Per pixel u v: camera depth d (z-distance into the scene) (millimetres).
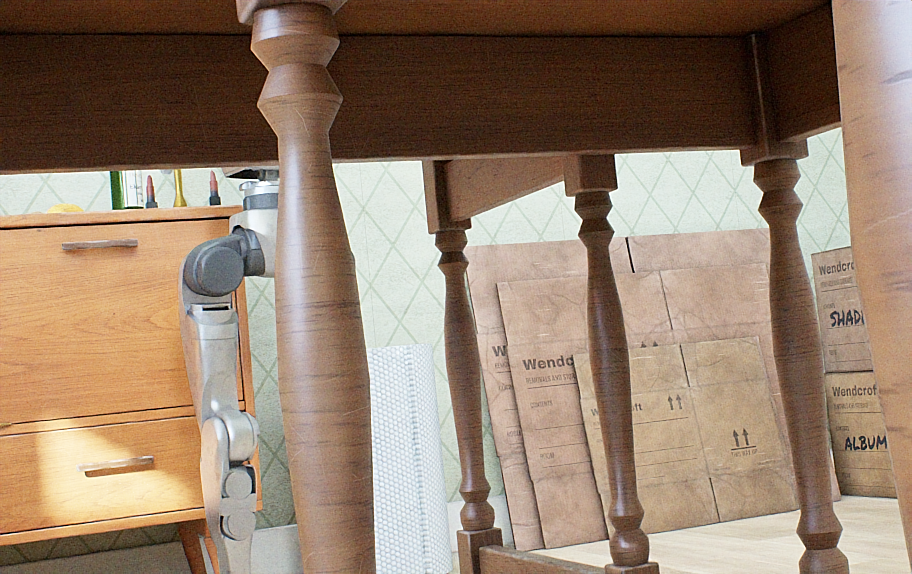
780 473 3495
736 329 3619
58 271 2622
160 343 2678
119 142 1102
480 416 1664
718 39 1340
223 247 2486
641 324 3519
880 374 205
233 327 2515
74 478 2584
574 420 3356
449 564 3011
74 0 1014
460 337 1661
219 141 1134
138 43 1118
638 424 3398
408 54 1210
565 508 3268
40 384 2582
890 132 199
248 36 1155
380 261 3367
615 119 1283
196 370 2496
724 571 2649
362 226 3361
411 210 3416
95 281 2646
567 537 3244
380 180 3395
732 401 3518
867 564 2563
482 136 1227
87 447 2600
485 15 1175
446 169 1666
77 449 2592
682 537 3194
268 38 569
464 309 1671
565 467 3305
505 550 1573
